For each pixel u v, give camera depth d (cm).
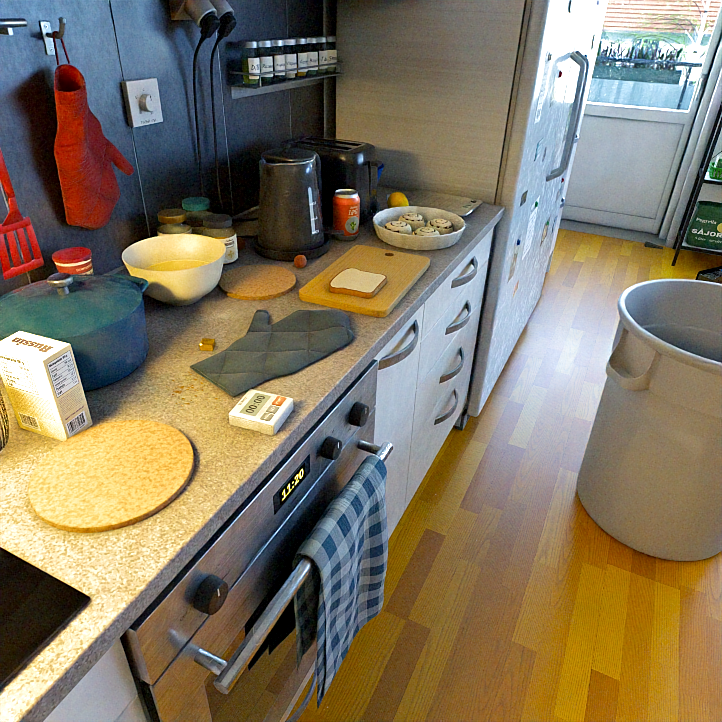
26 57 94.3
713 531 164.2
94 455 72.1
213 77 134.3
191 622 67.9
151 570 59.1
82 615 54.6
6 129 94.4
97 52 105.7
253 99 149.4
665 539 167.4
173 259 116.9
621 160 407.0
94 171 106.2
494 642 148.6
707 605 159.8
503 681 140.1
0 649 51.0
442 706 134.7
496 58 155.0
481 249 167.9
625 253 390.7
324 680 102.0
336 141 152.9
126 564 59.7
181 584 63.8
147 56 115.9
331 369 92.5
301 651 99.3
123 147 116.3
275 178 122.8
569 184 429.6
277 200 124.8
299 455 83.6
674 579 166.8
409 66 165.9
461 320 157.1
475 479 199.7
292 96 164.8
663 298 178.8
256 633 73.0
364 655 144.6
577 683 140.2
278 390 87.0
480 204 166.8
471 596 160.0
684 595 162.3
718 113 353.4
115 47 108.8
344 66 174.3
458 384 188.6
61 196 106.6
